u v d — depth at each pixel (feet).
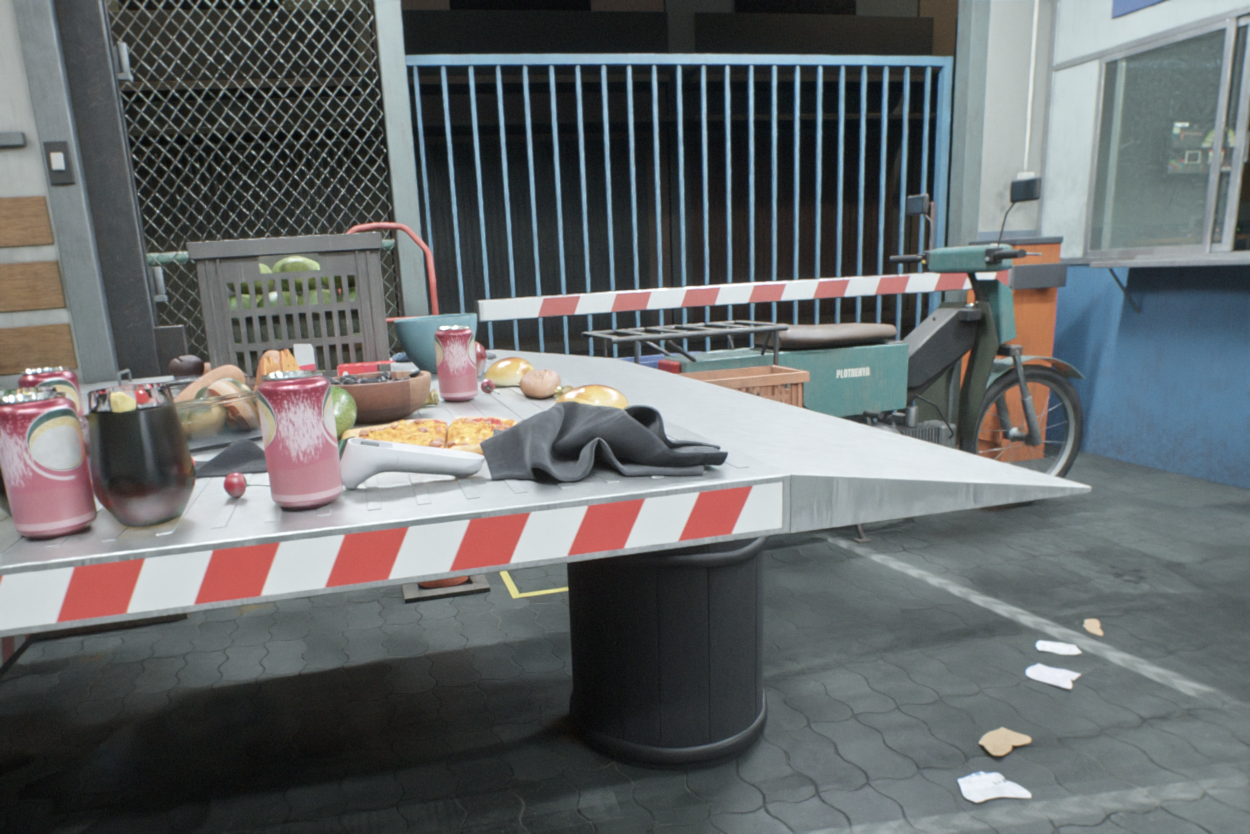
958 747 5.503
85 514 2.344
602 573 5.310
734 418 3.885
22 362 6.902
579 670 5.758
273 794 5.472
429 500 2.471
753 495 2.535
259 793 5.491
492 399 4.508
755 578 5.413
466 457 2.686
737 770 5.424
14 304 6.787
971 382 9.619
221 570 2.224
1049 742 5.485
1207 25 10.474
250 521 2.375
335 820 5.165
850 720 5.922
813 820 4.882
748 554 5.224
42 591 2.131
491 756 5.769
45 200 6.665
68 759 6.033
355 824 5.115
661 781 5.362
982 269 9.191
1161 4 11.049
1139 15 11.377
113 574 2.162
